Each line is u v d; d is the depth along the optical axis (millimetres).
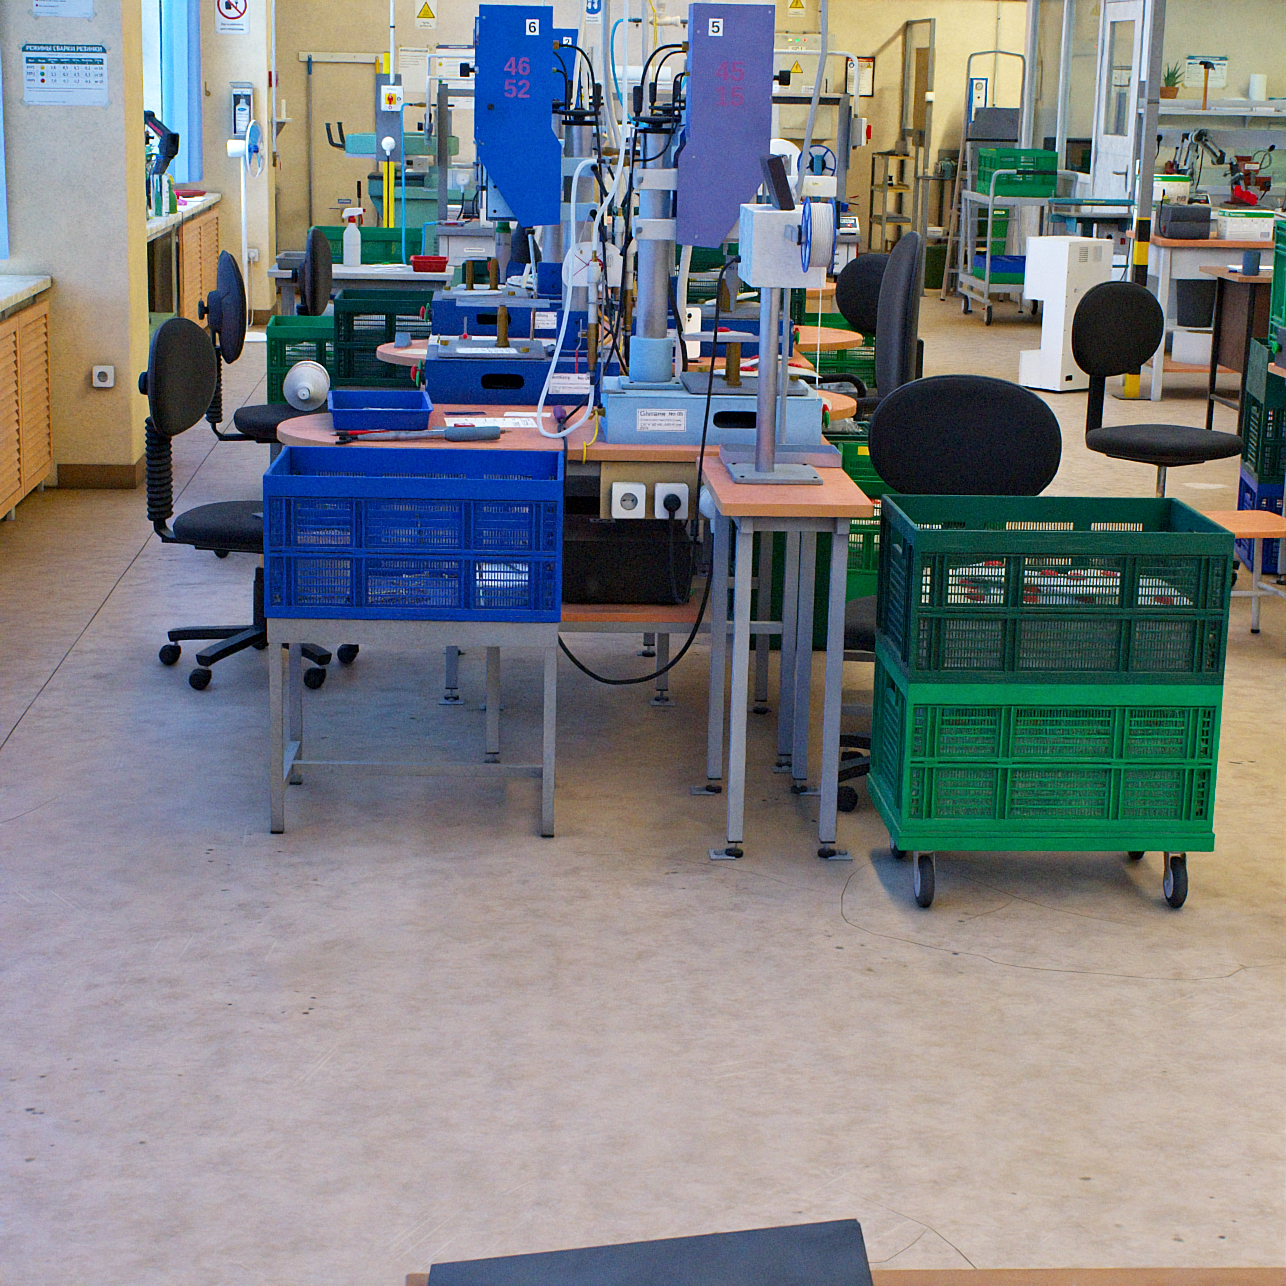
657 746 5859
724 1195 3527
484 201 12131
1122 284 7824
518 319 7659
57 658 6580
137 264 9223
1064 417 11729
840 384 9086
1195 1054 4078
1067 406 12127
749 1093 3881
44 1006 4170
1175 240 12192
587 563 5654
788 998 4283
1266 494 8014
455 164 16551
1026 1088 3925
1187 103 14318
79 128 8894
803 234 4780
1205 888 4920
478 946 4500
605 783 5546
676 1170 3603
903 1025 4173
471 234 12139
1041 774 4707
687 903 4759
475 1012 4186
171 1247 3335
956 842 4713
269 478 4954
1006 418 5477
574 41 9433
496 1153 3646
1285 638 7156
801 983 4355
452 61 16762
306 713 6083
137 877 4837
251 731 5908
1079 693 4666
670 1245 1658
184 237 13089
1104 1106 3863
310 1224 3410
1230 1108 3867
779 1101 3853
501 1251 3345
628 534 5730
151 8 14381
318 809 5303
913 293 7143
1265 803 5510
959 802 4710
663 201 5568
